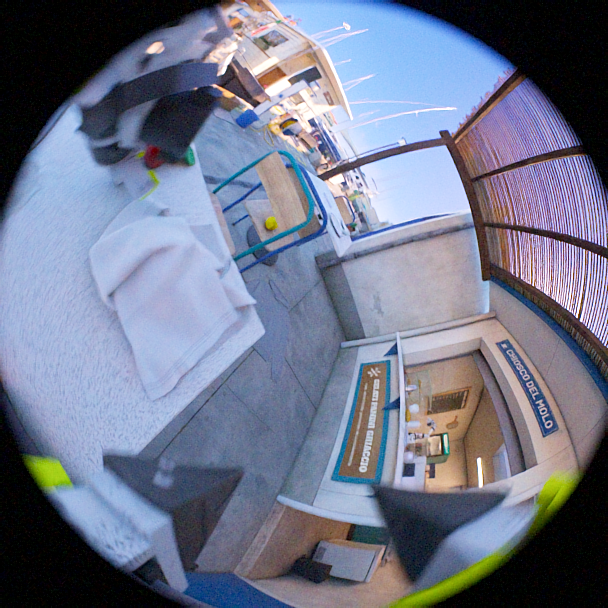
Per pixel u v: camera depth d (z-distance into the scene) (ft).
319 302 8.234
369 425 4.550
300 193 2.232
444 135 3.262
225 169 4.268
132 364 0.482
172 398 0.596
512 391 2.672
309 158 14.158
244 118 4.751
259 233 2.955
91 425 0.233
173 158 0.286
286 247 2.860
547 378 1.764
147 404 0.486
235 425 3.152
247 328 1.116
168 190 0.696
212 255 0.907
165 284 0.605
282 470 3.745
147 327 0.553
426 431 9.698
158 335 0.594
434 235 6.168
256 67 5.136
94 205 0.323
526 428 1.550
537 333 2.478
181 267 0.683
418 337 7.272
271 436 3.888
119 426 0.340
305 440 4.930
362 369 7.019
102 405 0.311
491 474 3.197
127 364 0.462
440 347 6.099
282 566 1.609
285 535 2.584
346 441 4.348
